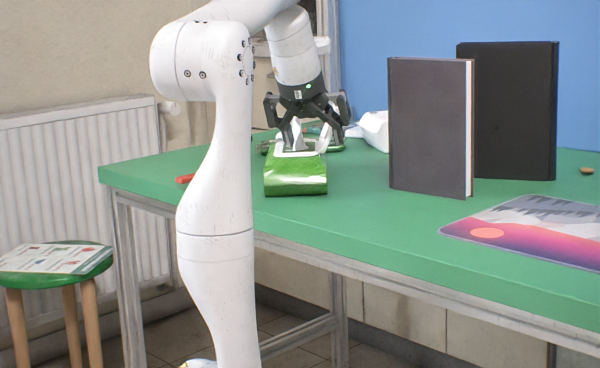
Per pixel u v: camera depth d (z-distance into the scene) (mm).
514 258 1028
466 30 1742
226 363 948
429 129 1305
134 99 2409
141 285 2519
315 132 1873
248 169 943
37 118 2209
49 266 1978
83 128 2307
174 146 2680
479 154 1413
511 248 1056
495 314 997
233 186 920
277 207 1302
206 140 2767
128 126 2412
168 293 2736
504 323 987
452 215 1217
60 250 2094
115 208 1650
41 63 2325
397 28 1880
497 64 1365
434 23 1800
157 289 2716
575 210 1205
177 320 2710
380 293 2301
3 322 2226
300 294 2566
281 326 2627
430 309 2173
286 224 1242
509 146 1391
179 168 1603
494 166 1408
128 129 2413
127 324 1710
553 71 1337
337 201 1320
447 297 1056
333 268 1197
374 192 1364
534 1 1611
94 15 2417
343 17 1998
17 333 2009
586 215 1178
